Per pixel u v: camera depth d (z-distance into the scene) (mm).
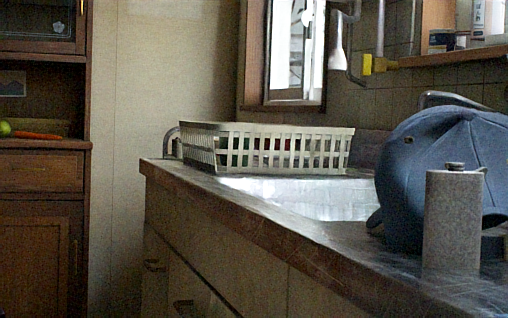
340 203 1668
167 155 2703
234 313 1159
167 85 3354
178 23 3350
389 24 1958
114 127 3308
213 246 1302
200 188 1322
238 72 3401
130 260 3357
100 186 3307
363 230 908
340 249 747
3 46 2866
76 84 3249
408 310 593
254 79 3271
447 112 810
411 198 752
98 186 3305
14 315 2847
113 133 3308
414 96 1823
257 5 3256
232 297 1175
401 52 1891
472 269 693
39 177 2827
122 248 3345
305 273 815
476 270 689
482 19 1557
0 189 2798
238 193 1274
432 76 1743
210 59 3394
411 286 595
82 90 3095
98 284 3328
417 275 657
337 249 746
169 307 1678
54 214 2859
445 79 1688
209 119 3407
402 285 605
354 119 2157
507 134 804
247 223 1033
